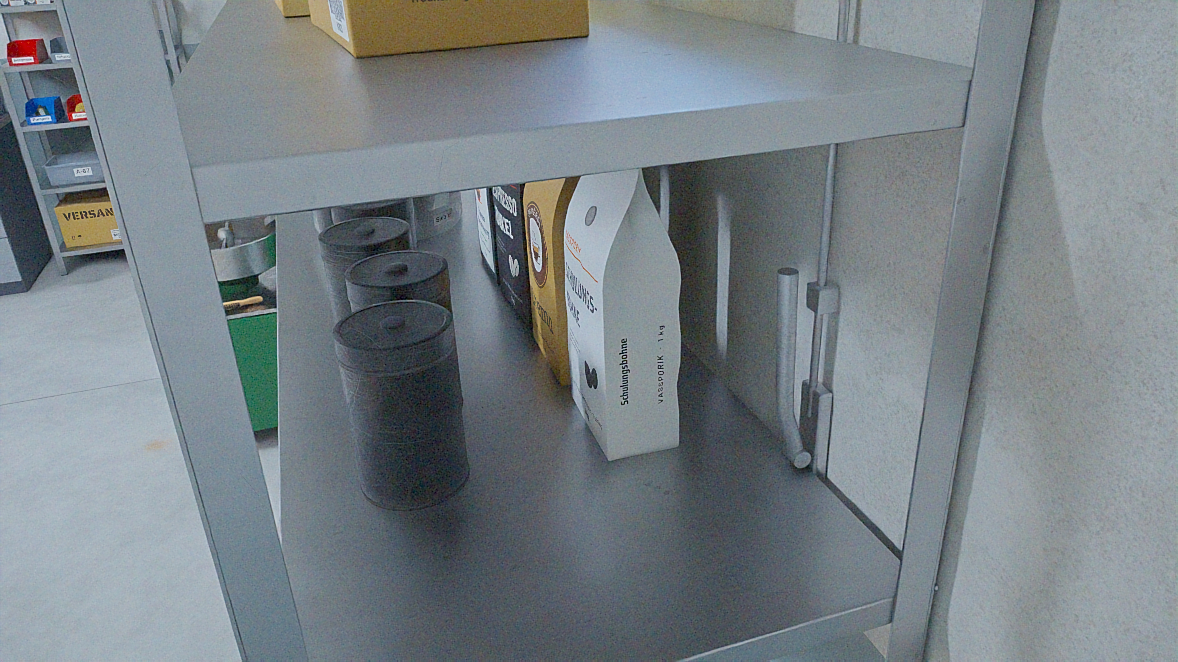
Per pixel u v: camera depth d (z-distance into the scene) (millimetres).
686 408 929
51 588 2658
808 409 801
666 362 815
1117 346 486
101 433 3477
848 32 673
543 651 629
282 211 405
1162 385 463
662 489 801
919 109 495
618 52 649
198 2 5176
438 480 785
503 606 672
